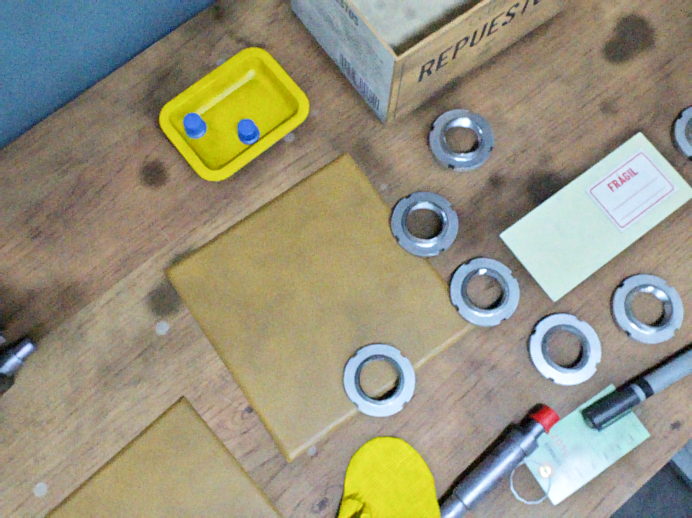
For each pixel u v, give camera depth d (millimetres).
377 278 590
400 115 621
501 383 567
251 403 564
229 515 541
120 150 622
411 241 590
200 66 644
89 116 631
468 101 633
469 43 577
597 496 544
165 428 559
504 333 578
